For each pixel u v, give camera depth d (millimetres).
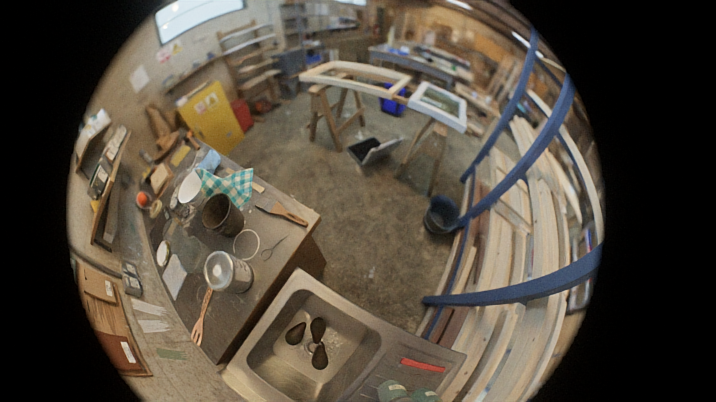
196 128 1395
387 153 1712
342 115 2231
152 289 350
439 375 309
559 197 324
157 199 632
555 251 234
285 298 471
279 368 451
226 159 725
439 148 1077
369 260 1339
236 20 963
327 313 619
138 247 418
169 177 712
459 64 2333
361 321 433
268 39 1638
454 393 335
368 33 3117
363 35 2878
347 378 387
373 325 424
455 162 1782
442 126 976
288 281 494
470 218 1075
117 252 236
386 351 382
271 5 1088
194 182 529
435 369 319
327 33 2391
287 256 505
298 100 2545
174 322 336
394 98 1093
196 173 520
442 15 2387
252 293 452
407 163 1419
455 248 1205
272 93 2454
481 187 1402
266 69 2015
